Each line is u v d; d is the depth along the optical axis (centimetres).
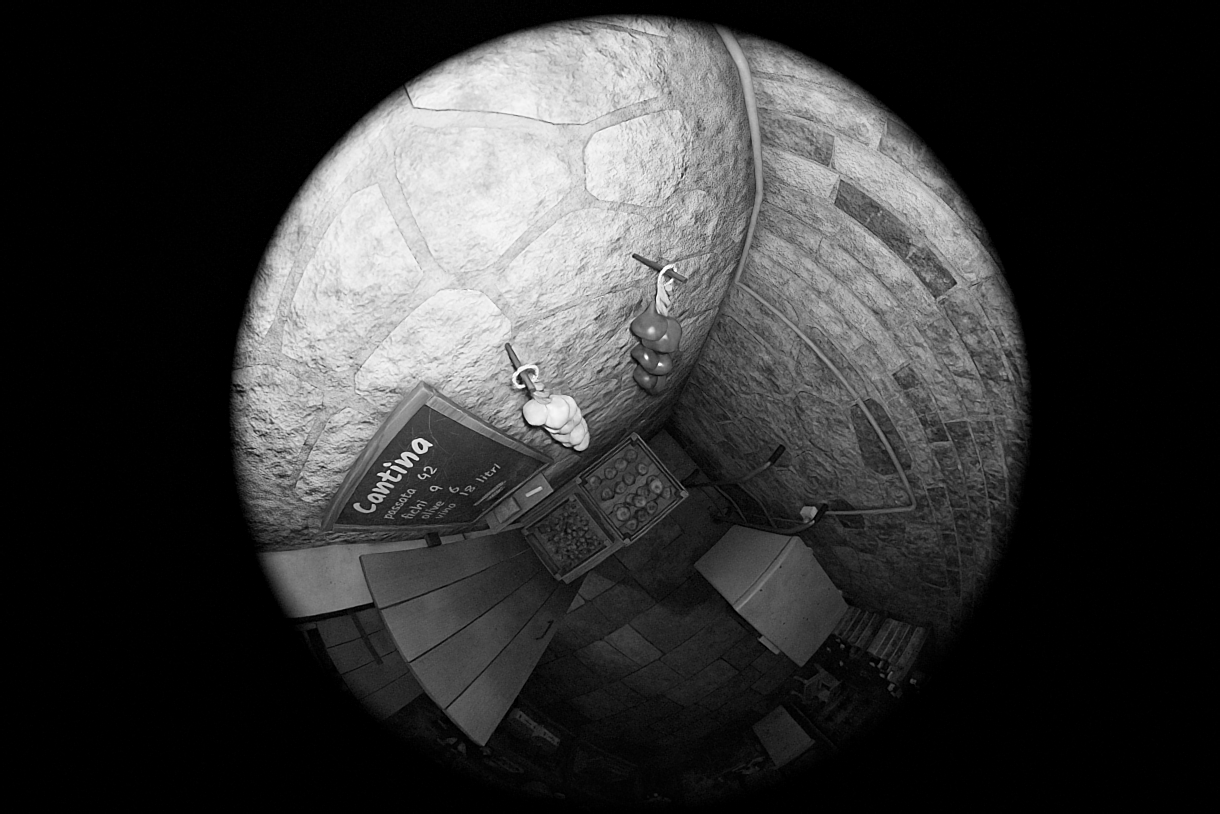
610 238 20.9
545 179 10.5
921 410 19.2
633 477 96.5
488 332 20.4
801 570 71.0
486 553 60.5
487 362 23.4
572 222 16.4
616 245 22.3
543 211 13.4
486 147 5.2
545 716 58.8
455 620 27.6
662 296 26.3
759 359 61.9
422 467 23.6
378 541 22.8
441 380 19.5
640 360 37.9
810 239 23.6
